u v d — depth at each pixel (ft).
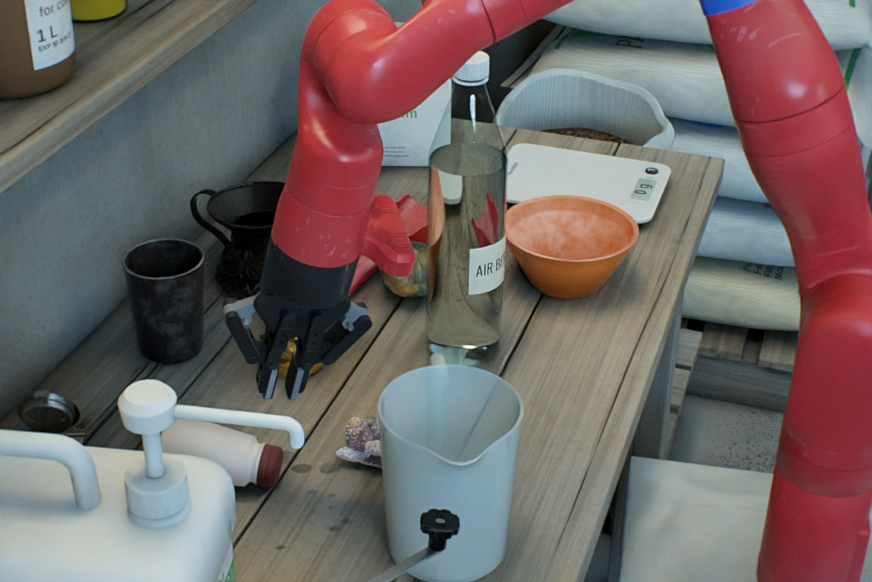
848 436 3.962
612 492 4.352
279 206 3.605
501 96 10.175
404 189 5.959
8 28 3.277
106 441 4.422
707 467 4.937
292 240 3.579
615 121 7.806
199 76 5.463
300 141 3.474
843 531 4.147
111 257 5.042
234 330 3.783
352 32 3.266
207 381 4.711
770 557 4.319
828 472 4.038
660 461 4.964
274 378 3.942
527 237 5.352
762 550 4.378
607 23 8.077
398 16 7.641
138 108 5.042
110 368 4.775
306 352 3.904
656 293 5.236
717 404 8.894
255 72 5.962
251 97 5.968
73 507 3.080
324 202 3.493
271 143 6.262
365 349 4.898
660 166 6.042
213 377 4.732
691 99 8.126
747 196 8.285
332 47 3.279
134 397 2.907
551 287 5.139
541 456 4.375
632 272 5.370
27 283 4.539
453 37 3.285
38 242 4.559
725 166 8.219
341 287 3.692
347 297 3.822
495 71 9.881
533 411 4.581
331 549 3.997
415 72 3.268
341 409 4.584
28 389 4.658
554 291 5.156
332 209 3.506
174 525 3.032
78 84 3.472
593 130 7.914
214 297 5.184
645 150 6.319
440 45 3.277
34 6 3.286
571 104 7.862
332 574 3.908
